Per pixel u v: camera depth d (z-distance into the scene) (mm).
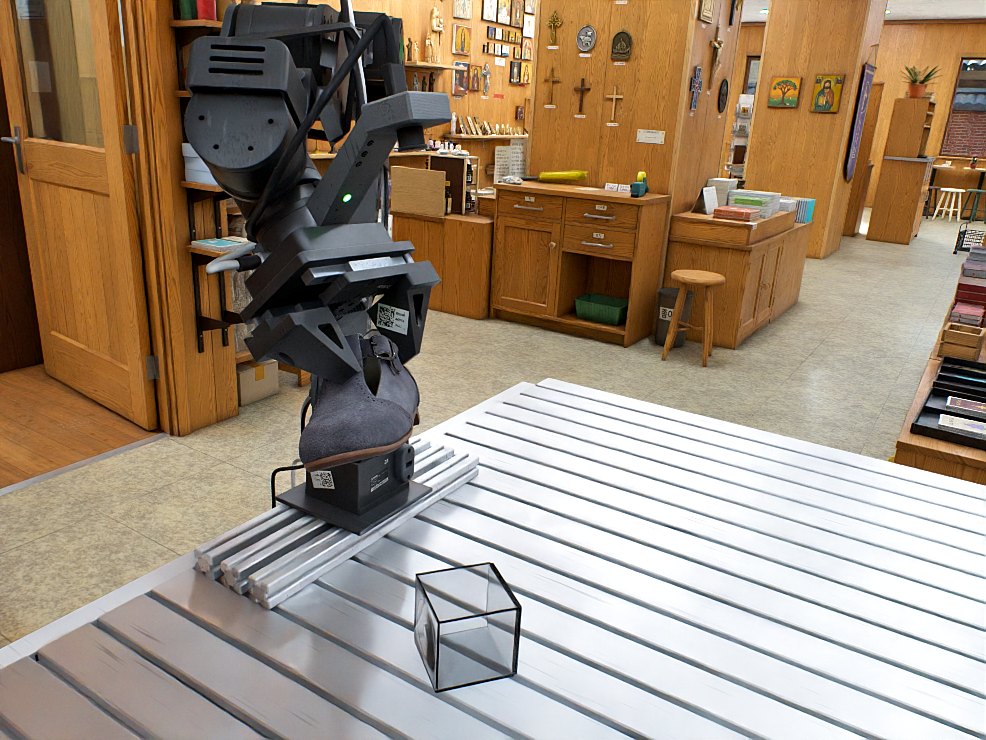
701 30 4074
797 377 3863
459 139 7678
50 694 668
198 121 425
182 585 825
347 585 839
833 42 6813
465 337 4256
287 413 3107
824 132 7025
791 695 710
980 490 1138
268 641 747
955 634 808
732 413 3344
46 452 2673
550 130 4539
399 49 862
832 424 3277
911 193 8365
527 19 8203
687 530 988
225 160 422
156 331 2736
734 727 675
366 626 775
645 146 4247
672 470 1152
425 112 414
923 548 972
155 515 2309
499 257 4520
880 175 8487
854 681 732
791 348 4358
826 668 748
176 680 691
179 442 2800
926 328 4949
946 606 855
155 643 736
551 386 1480
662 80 4109
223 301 2872
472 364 3814
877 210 8586
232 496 2441
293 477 1060
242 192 456
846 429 3231
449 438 1225
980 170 10931
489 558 903
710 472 1152
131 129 2547
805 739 660
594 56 4283
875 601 858
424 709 672
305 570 826
